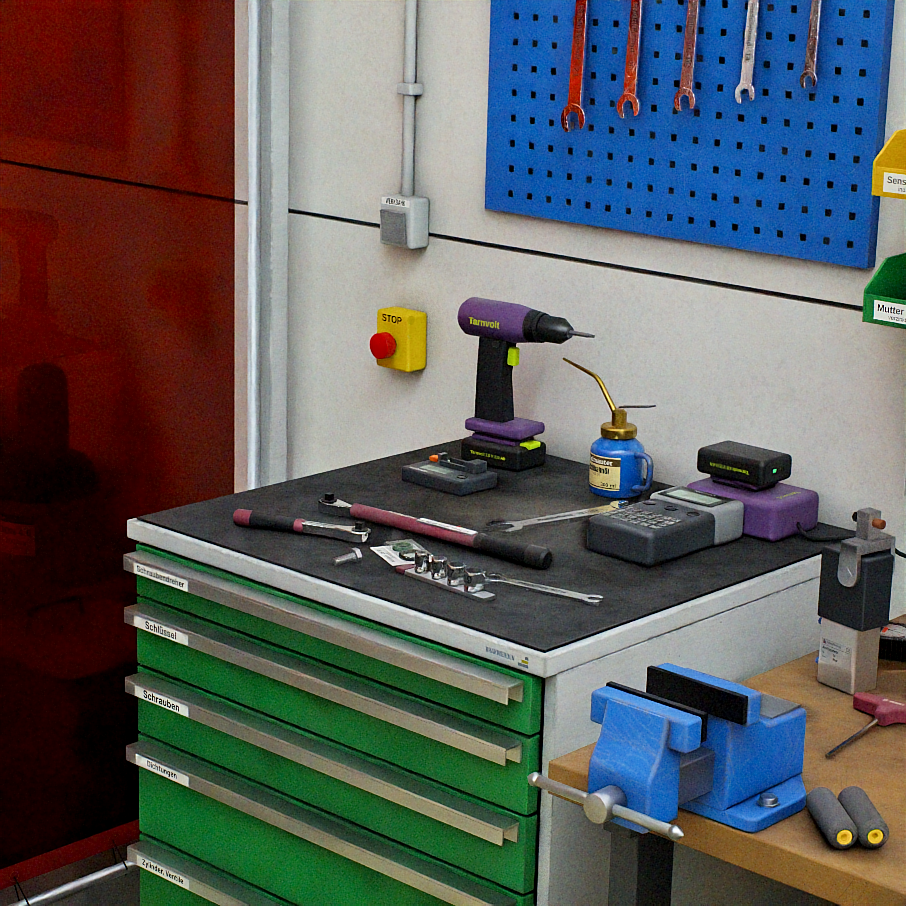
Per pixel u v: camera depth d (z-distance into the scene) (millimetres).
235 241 3818
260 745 2816
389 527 2960
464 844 2632
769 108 2996
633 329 3248
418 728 2609
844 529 3009
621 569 2805
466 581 2673
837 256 2961
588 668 2554
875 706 2592
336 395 3709
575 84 3189
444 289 3496
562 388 3362
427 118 3459
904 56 2863
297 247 3713
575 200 3256
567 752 2555
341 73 3572
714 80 3050
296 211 3718
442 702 2617
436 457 3210
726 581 2768
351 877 2784
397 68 3485
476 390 3292
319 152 3638
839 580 2641
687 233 3126
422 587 2712
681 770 2239
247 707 2875
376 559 2819
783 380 3080
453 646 2588
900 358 2944
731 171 3056
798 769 2376
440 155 3454
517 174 3325
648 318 3225
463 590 2686
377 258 3587
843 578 2635
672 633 2668
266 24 3572
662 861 2492
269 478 3756
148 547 2957
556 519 2990
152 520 2963
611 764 2208
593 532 2862
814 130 2952
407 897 2718
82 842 3620
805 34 2937
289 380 3783
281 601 2771
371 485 3163
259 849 2901
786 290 3051
